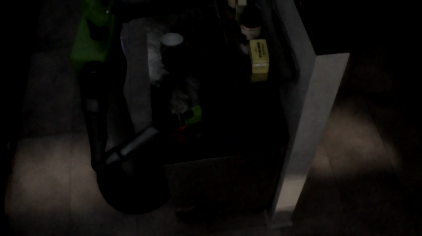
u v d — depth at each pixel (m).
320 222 2.639
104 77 1.662
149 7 2.065
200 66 2.076
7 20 2.942
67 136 3.016
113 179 2.664
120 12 1.906
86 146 2.968
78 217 2.658
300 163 1.969
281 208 2.406
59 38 3.603
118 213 2.679
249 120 2.031
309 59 1.438
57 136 3.016
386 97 3.212
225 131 1.996
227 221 2.652
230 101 2.071
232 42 1.697
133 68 3.385
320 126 1.722
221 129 2.002
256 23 1.633
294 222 2.643
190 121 1.788
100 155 1.766
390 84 3.288
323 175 2.832
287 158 1.959
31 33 3.653
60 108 3.162
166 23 2.428
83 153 2.935
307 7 1.411
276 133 1.996
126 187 2.633
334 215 2.665
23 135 3.020
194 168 1.974
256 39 1.611
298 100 1.649
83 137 3.011
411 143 2.969
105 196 2.696
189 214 2.424
